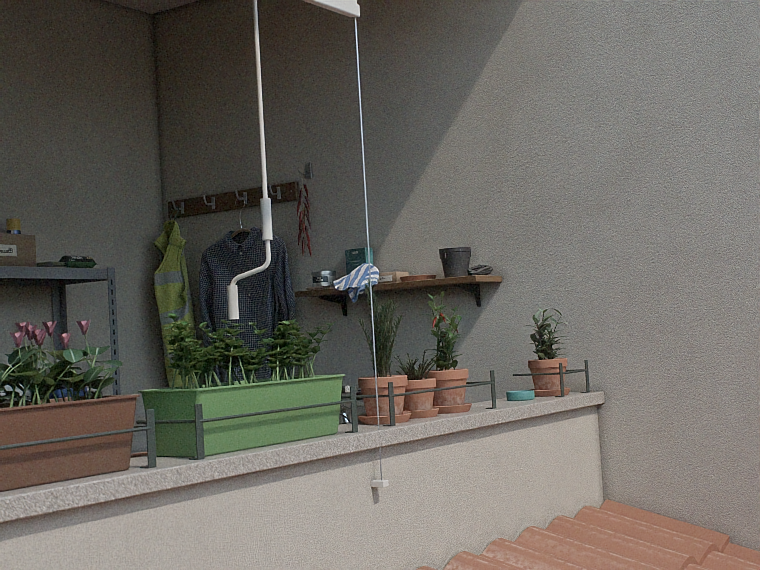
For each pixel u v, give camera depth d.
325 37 4.498
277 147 4.634
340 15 4.457
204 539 2.238
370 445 2.676
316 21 4.524
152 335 4.898
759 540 3.533
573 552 3.207
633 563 3.143
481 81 4.097
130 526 2.083
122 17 4.893
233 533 2.308
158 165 5.004
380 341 2.955
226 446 2.353
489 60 4.079
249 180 4.718
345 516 2.625
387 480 2.714
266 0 4.671
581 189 3.874
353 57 4.420
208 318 4.747
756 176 3.543
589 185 3.858
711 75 3.625
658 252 3.719
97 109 4.736
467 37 4.131
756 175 3.543
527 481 3.382
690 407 3.657
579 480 3.680
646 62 3.747
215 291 4.716
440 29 4.197
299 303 4.565
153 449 2.149
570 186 3.897
